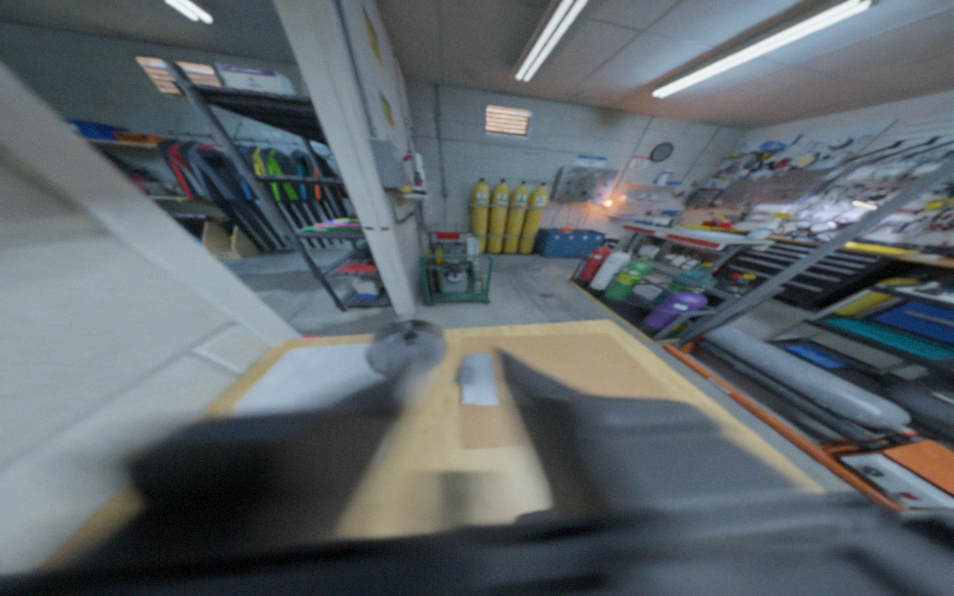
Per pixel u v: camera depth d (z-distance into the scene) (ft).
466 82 6.567
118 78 5.843
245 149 6.209
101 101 6.094
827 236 7.498
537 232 11.631
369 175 3.118
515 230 10.423
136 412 0.705
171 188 6.731
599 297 6.933
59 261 0.581
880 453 2.485
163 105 6.319
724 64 4.859
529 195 10.007
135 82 5.934
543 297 6.926
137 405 0.708
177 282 0.828
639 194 10.809
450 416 0.906
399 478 0.704
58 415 0.566
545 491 0.184
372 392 0.199
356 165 2.979
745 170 9.402
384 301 5.563
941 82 5.233
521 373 0.253
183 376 0.831
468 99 7.198
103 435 0.637
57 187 0.568
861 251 5.799
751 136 9.203
